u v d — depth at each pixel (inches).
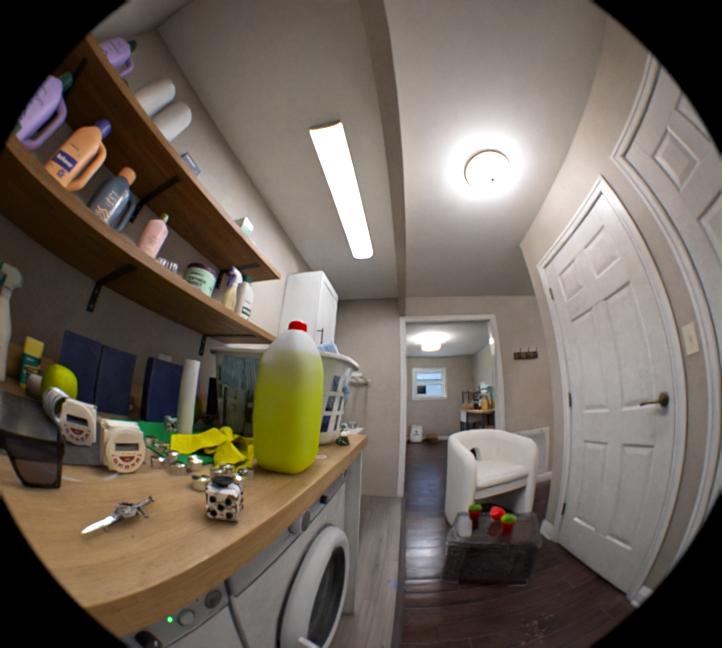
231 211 43.26
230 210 42.87
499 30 11.17
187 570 2.42
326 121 35.32
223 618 3.47
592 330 34.47
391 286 103.58
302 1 10.00
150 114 13.01
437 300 110.07
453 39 15.98
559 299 47.27
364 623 16.61
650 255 15.95
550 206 44.45
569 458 35.56
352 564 24.16
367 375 103.87
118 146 11.64
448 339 183.87
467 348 213.24
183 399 16.13
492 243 68.76
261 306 57.45
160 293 20.22
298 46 18.98
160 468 7.80
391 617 17.98
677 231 8.92
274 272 43.08
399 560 37.59
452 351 226.52
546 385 85.04
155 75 12.20
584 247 34.64
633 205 17.22
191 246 33.31
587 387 34.88
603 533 14.42
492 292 102.11
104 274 14.97
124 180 12.73
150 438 10.25
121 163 14.02
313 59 21.96
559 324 47.69
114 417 12.70
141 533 2.78
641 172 12.38
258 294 56.05
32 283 6.56
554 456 42.34
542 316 56.46
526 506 47.62
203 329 33.52
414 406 241.93
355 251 76.26
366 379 100.29
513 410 85.30
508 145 34.78
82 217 7.40
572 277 40.86
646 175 11.54
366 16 11.06
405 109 32.03
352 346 109.94
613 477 19.49
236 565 4.08
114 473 4.99
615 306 26.93
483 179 41.78
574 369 40.50
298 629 6.39
